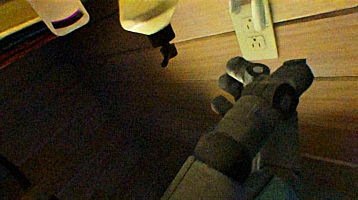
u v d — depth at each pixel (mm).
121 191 1284
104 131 1187
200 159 77
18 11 345
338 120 426
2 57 431
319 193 610
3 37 420
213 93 582
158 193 1510
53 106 996
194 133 791
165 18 218
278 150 91
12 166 889
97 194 1137
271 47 396
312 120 460
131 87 833
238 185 72
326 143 480
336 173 523
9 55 438
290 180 83
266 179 81
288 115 90
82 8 217
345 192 552
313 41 356
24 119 918
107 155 1206
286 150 91
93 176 1151
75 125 1071
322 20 330
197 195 68
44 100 969
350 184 522
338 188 554
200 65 539
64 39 885
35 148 951
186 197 69
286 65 102
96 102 1146
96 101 1149
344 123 424
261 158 95
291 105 90
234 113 87
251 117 81
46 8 199
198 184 70
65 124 1037
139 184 1382
